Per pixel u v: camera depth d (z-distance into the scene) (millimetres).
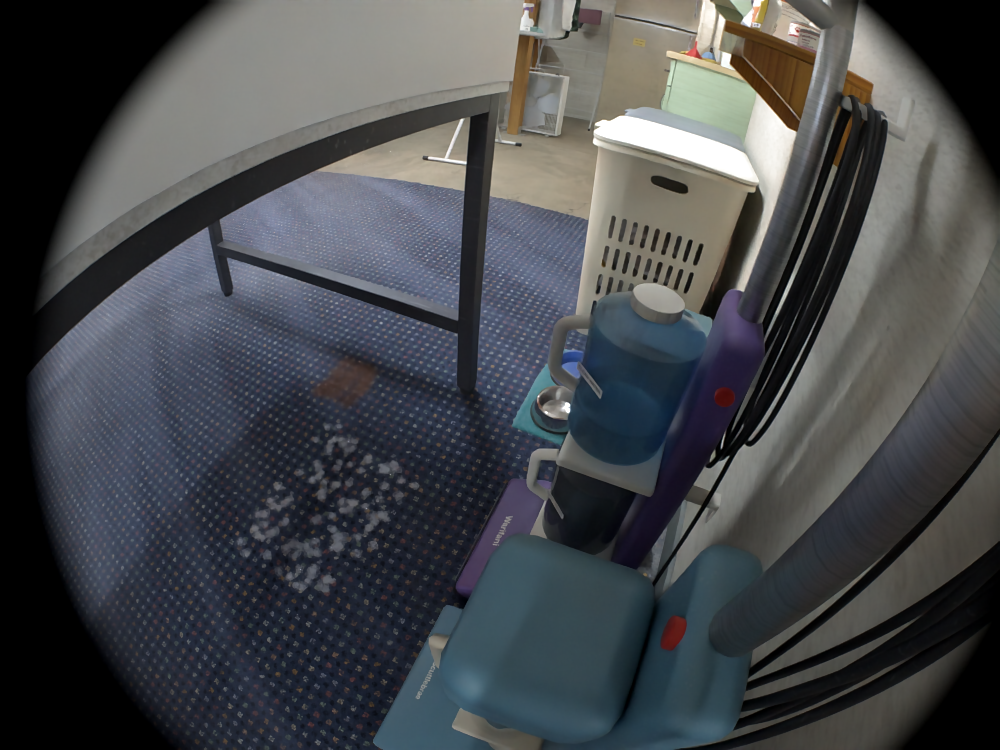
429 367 1225
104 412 914
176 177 241
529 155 2830
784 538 395
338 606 738
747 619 170
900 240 291
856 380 344
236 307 1326
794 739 206
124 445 861
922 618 102
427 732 543
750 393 712
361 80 383
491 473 1010
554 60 3852
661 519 574
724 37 437
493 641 244
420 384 1176
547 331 1400
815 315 354
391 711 582
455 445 1052
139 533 713
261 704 557
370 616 738
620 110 3414
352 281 1102
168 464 863
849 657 204
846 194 335
